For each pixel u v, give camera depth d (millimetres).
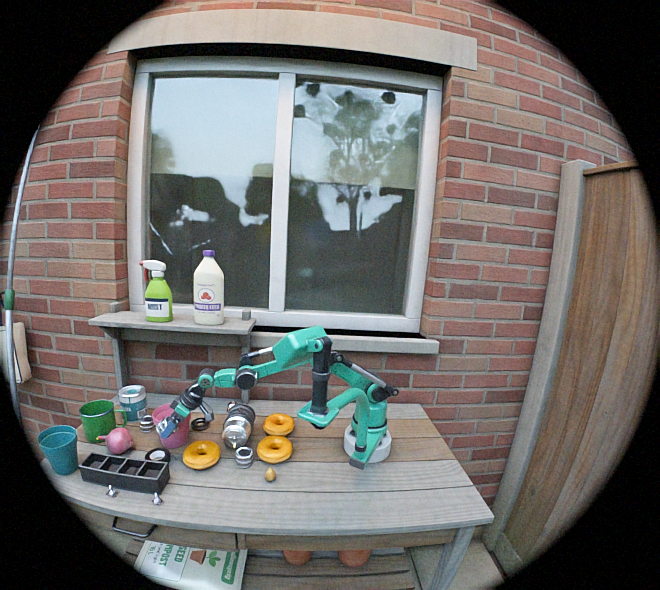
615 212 838
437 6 915
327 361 507
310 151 1166
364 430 693
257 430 930
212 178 2372
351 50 936
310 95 1126
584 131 1029
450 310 1122
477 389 1192
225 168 1156
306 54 974
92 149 932
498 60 964
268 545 642
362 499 682
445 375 1169
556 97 999
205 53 961
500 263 1102
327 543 651
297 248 2518
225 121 1123
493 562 1193
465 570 1170
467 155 1023
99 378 1081
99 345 1058
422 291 1184
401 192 2490
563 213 1043
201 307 917
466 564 1205
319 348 495
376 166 1192
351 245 2543
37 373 1060
